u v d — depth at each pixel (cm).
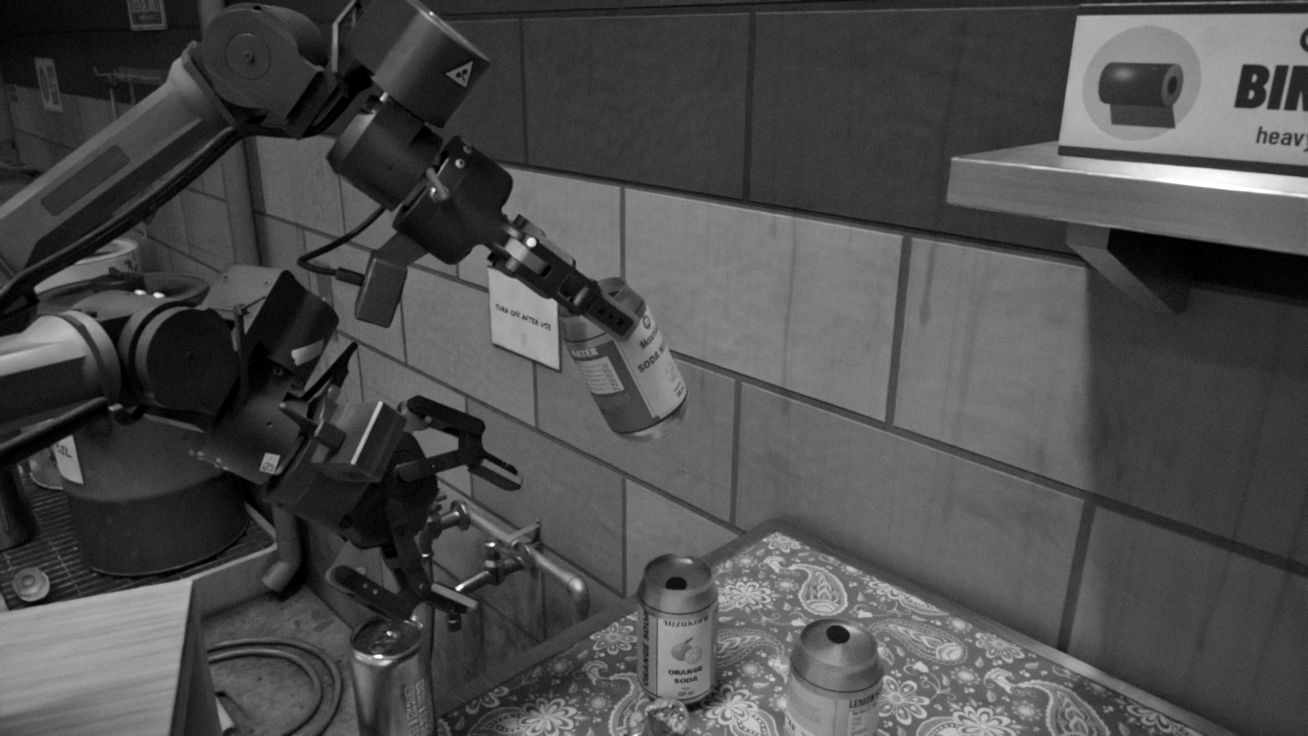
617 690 74.9
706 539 113.9
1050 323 75.3
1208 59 49.5
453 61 53.3
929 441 86.6
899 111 81.1
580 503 133.0
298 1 164.1
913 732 70.4
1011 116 73.8
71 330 43.4
